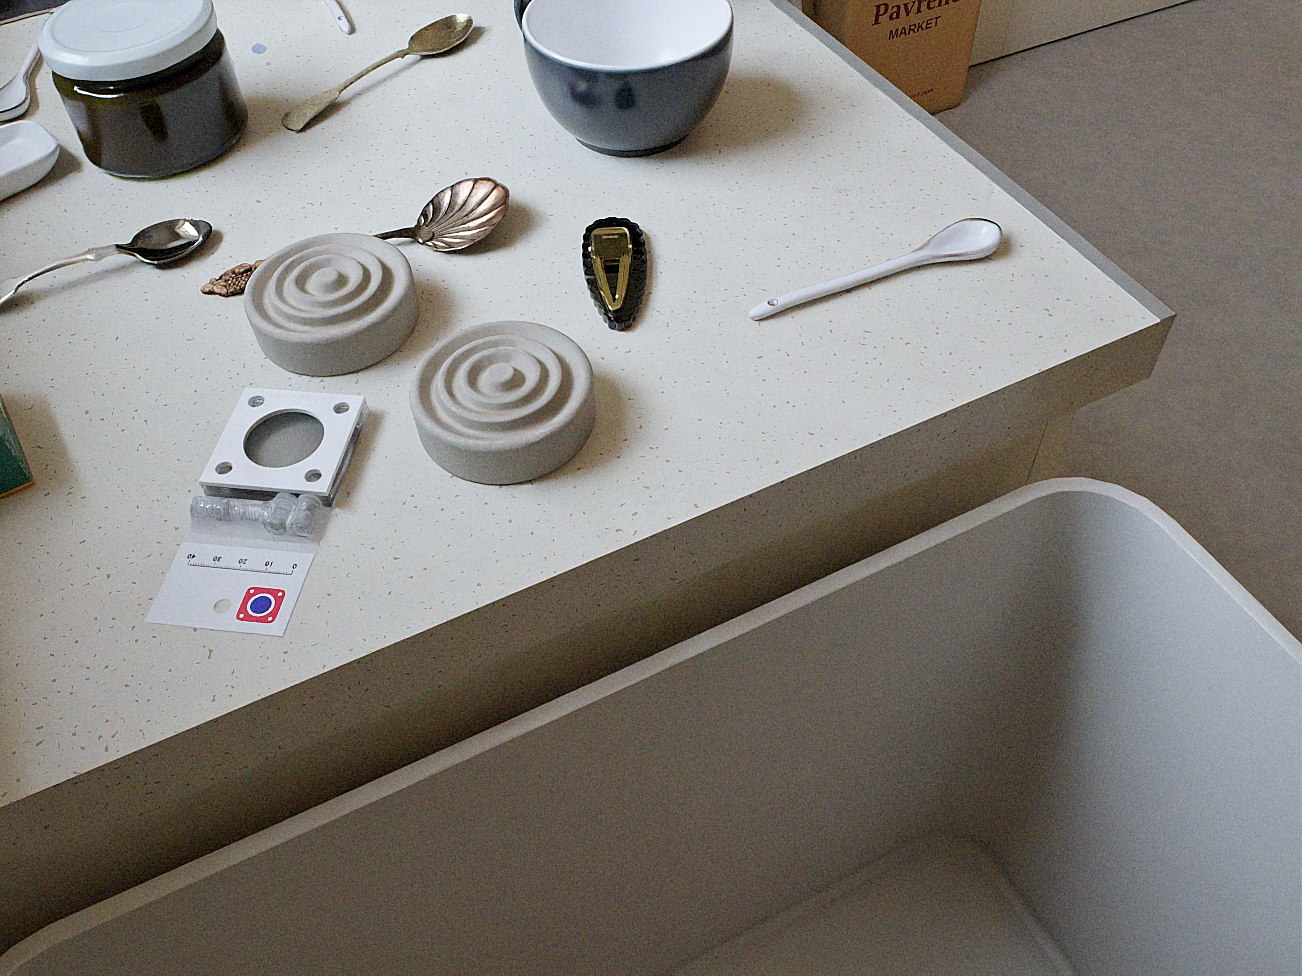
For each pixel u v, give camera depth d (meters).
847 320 0.491
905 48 2.080
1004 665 0.591
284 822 0.405
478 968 0.545
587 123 0.544
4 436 0.419
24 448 0.453
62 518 0.429
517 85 0.621
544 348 0.448
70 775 0.360
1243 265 1.923
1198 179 2.085
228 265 0.525
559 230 0.536
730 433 0.450
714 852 0.585
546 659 0.453
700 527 0.429
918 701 0.580
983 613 0.548
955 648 0.559
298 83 0.628
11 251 0.537
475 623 0.404
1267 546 1.538
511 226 0.539
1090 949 0.643
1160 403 1.716
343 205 0.553
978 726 0.633
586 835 0.506
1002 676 0.599
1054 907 0.664
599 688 0.438
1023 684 0.600
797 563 0.494
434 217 0.542
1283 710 0.454
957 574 0.508
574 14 0.588
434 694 0.433
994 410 0.473
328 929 0.456
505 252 0.526
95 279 0.521
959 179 0.556
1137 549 0.501
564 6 0.581
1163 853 0.555
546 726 0.432
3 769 0.361
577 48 0.597
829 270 0.513
